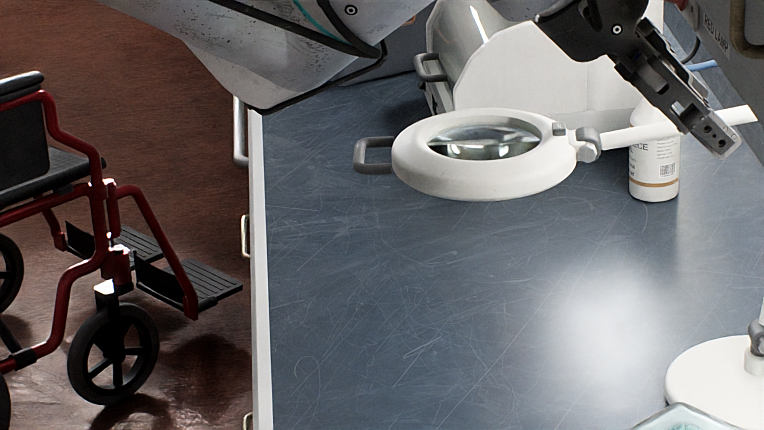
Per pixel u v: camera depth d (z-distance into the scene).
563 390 1.670
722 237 1.948
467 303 1.837
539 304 1.828
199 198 4.179
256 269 1.933
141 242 3.730
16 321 3.662
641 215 2.009
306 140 2.259
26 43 5.259
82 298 3.742
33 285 3.808
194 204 4.149
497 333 1.776
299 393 1.689
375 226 2.017
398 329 1.794
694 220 1.990
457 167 1.479
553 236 1.971
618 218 2.005
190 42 1.102
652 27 1.247
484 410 1.644
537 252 1.937
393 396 1.675
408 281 1.889
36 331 3.618
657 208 2.023
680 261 1.900
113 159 4.420
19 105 2.939
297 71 1.132
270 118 2.334
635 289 1.847
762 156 2.112
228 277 3.565
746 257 1.901
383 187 2.114
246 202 4.145
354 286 1.885
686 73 1.214
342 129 2.286
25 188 3.060
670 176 2.025
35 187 3.071
